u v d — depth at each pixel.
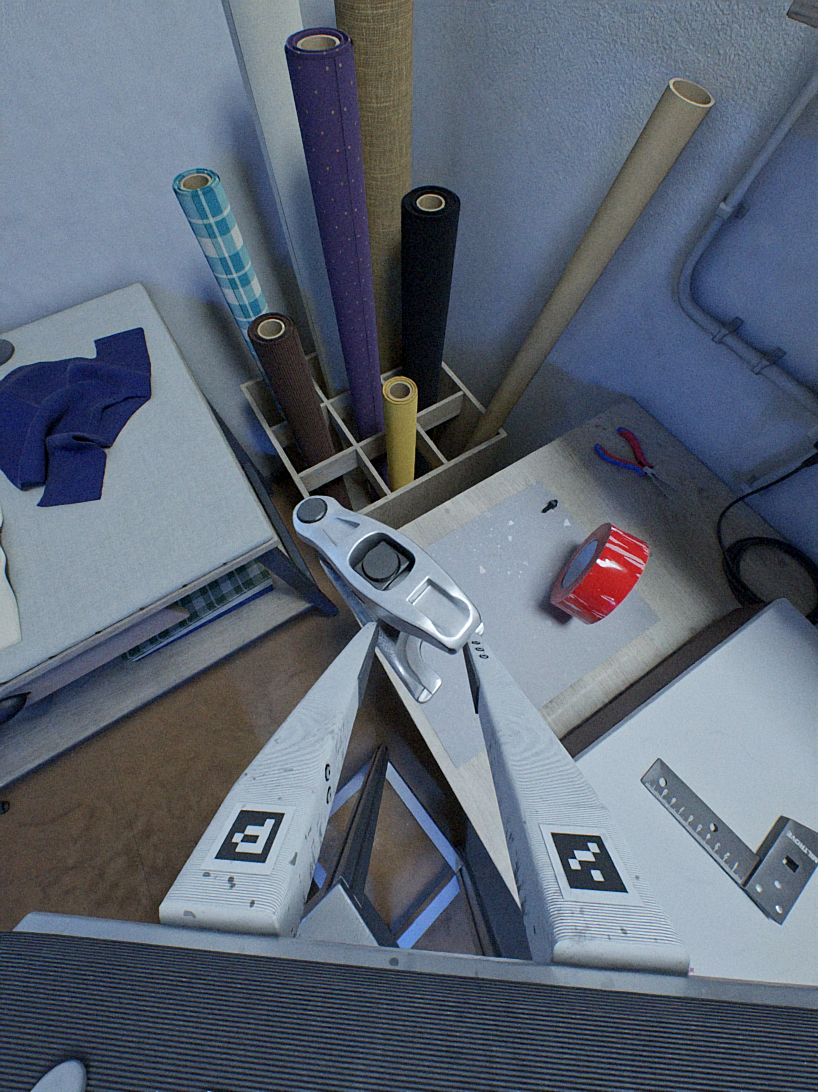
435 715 0.472
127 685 1.056
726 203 0.414
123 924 0.056
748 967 0.320
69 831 1.177
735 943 0.326
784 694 0.399
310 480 0.975
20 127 0.566
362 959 0.052
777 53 0.346
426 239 0.646
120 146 0.635
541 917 0.057
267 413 1.166
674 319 0.538
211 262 0.669
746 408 0.516
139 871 1.137
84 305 0.770
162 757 1.250
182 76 0.610
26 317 0.752
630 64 0.439
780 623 0.427
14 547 0.570
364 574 0.167
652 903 0.056
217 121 0.672
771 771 0.373
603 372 0.687
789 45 0.338
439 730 0.466
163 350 0.718
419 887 1.112
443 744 0.460
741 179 0.395
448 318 1.027
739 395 0.516
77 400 0.656
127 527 0.579
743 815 0.360
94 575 0.551
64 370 0.696
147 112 0.621
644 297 0.559
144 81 0.593
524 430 0.984
